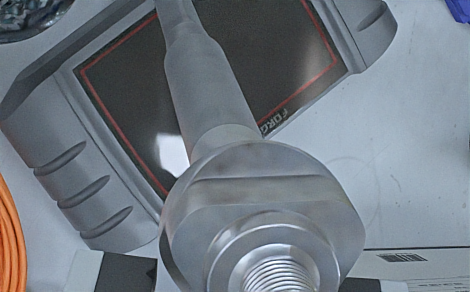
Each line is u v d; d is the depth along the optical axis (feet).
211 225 0.579
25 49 2.002
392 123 2.358
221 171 0.608
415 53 2.344
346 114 2.306
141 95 1.986
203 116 0.760
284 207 0.581
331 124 2.297
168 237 0.594
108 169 1.983
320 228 0.588
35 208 2.074
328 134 2.299
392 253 2.373
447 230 2.479
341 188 0.612
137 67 1.971
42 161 1.944
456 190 2.466
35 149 1.932
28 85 1.907
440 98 2.395
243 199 0.582
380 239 2.408
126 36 1.951
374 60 2.161
